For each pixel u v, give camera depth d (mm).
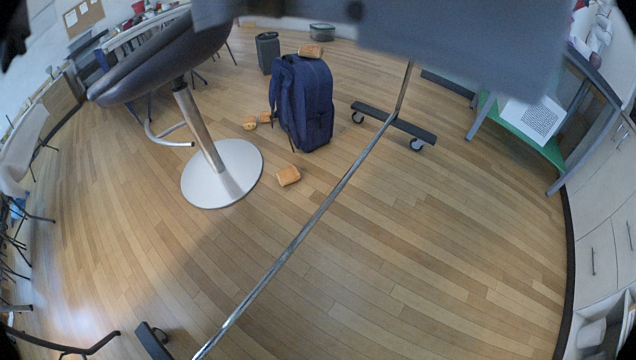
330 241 770
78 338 327
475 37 72
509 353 406
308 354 523
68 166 1013
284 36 2372
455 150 1083
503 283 609
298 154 1036
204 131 747
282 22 2583
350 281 677
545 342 357
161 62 357
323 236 782
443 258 711
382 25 111
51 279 442
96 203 818
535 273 598
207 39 407
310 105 806
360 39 132
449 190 910
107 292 542
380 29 114
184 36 351
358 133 1138
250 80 1545
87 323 407
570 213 700
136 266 648
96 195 852
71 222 712
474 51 78
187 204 851
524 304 523
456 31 78
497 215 815
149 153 1057
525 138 860
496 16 55
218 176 934
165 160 1018
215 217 819
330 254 739
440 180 946
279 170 914
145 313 536
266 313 604
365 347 534
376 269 701
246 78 1573
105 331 425
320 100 823
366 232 791
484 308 562
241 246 749
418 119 1246
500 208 838
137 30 722
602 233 319
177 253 710
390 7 97
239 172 949
